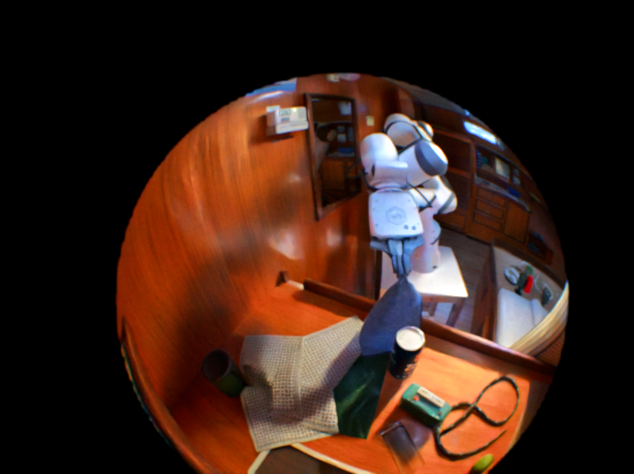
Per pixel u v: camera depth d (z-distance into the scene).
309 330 0.588
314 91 0.441
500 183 2.088
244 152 0.408
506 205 1.858
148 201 0.225
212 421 0.397
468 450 0.314
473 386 0.430
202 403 0.429
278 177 0.551
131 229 0.201
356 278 1.303
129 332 0.219
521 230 1.904
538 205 1.650
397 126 0.510
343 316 0.615
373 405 0.435
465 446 0.325
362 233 1.181
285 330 0.592
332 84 0.466
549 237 1.675
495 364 0.458
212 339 0.530
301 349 0.525
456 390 0.433
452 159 1.951
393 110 0.985
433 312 1.485
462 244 2.411
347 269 1.158
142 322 0.303
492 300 1.134
